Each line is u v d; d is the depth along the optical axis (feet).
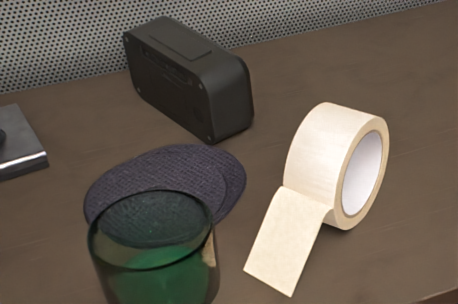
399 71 2.629
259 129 2.390
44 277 1.927
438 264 1.920
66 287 1.898
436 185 2.157
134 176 2.165
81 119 2.453
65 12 2.565
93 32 2.637
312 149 1.858
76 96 2.555
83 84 2.611
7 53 2.577
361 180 2.077
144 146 2.335
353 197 2.059
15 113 2.381
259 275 1.885
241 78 2.235
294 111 2.461
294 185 1.891
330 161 1.836
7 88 2.645
